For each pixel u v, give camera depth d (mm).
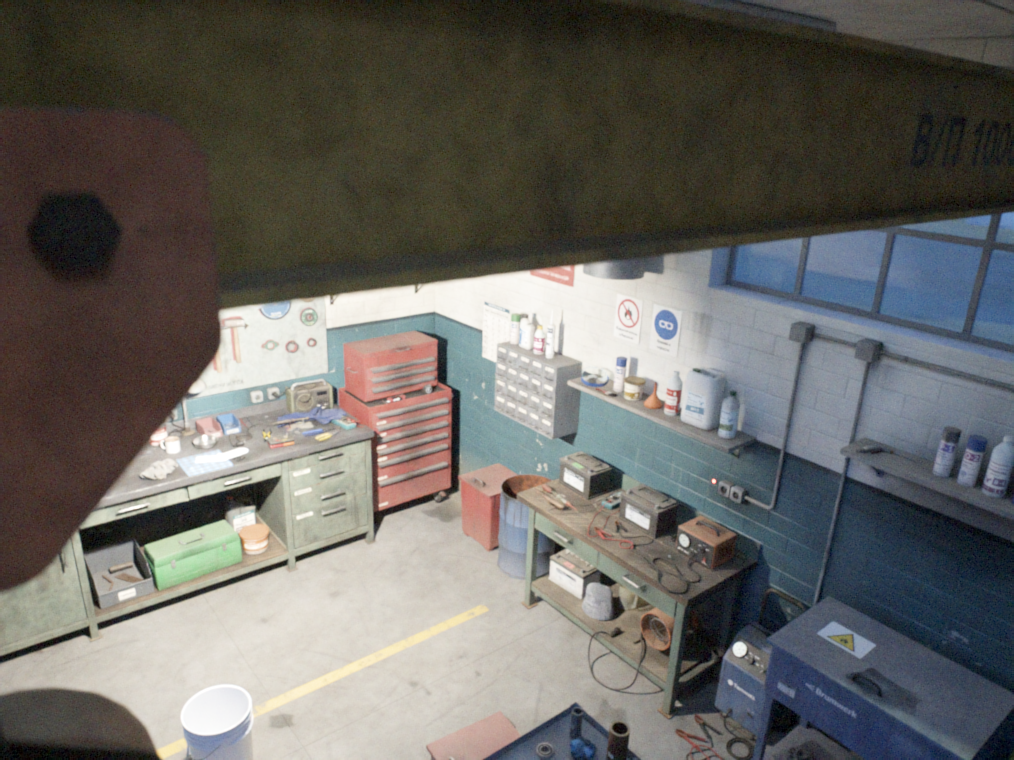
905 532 3250
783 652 3096
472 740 3106
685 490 4212
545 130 408
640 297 4201
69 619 4147
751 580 3967
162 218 252
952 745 2624
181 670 4074
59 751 345
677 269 3957
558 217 433
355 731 3728
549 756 2601
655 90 452
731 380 3823
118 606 4328
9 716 355
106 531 4785
